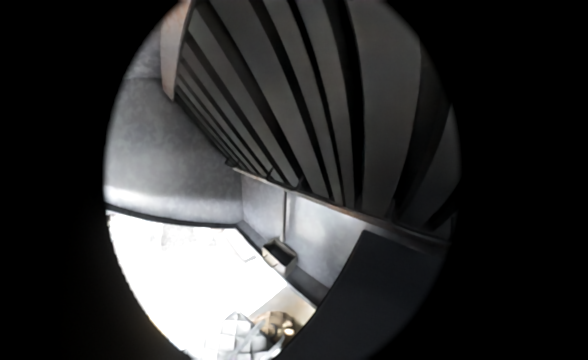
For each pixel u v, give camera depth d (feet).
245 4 0.212
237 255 7.403
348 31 0.575
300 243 1.290
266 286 3.031
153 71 0.777
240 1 0.208
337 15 0.199
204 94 0.685
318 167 0.620
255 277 3.263
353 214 0.721
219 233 9.139
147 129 0.969
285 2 0.179
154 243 6.613
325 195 0.820
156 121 1.031
